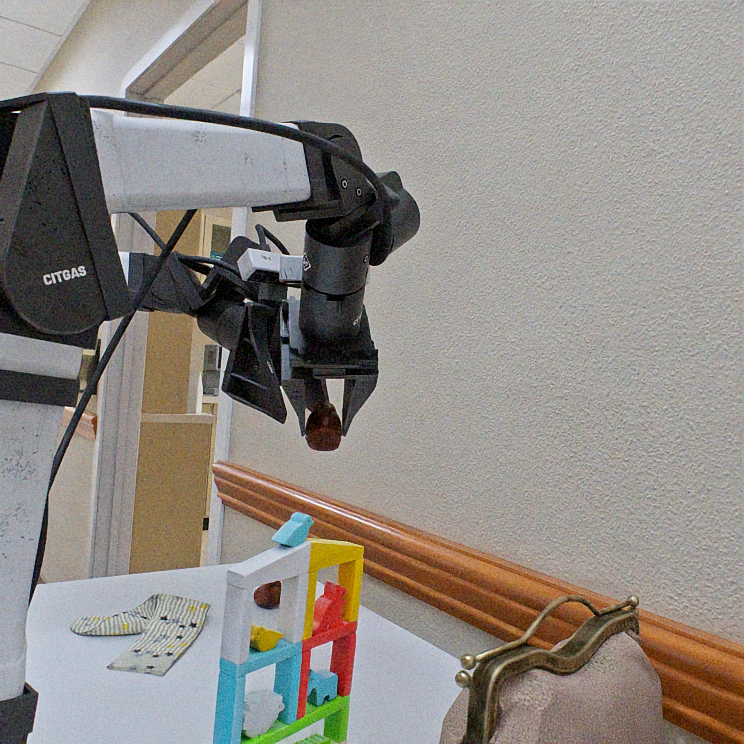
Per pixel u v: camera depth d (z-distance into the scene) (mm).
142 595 991
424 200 1110
